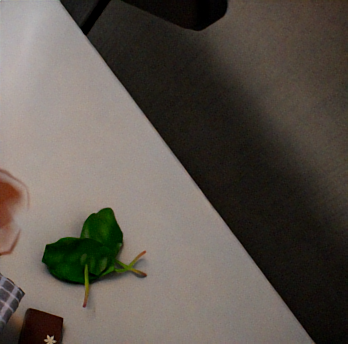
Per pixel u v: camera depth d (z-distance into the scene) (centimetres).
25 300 50.3
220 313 59.5
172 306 57.2
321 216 67.3
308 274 72.3
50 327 49.3
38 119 58.6
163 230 60.4
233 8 62.9
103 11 75.4
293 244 71.8
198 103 71.9
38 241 53.2
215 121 71.4
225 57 66.4
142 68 75.3
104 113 62.9
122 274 56.0
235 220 76.4
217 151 73.3
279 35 60.8
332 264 69.2
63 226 55.1
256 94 65.9
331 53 57.9
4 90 58.0
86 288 51.9
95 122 61.8
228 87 68.0
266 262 76.0
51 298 51.5
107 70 65.6
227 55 66.1
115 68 78.5
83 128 60.8
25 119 57.8
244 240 76.9
